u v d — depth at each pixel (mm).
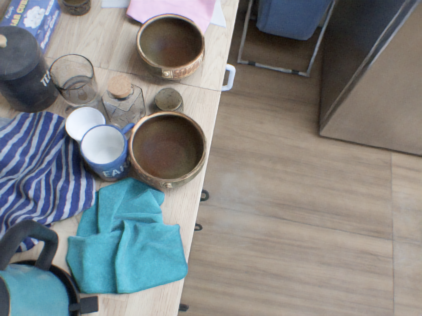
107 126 676
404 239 1695
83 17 877
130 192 726
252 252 1605
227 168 1743
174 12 888
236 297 1529
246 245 1614
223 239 1614
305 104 1921
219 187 1703
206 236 1612
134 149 719
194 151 752
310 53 2051
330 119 1674
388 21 1225
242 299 1528
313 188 1747
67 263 667
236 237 1623
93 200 698
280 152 1802
